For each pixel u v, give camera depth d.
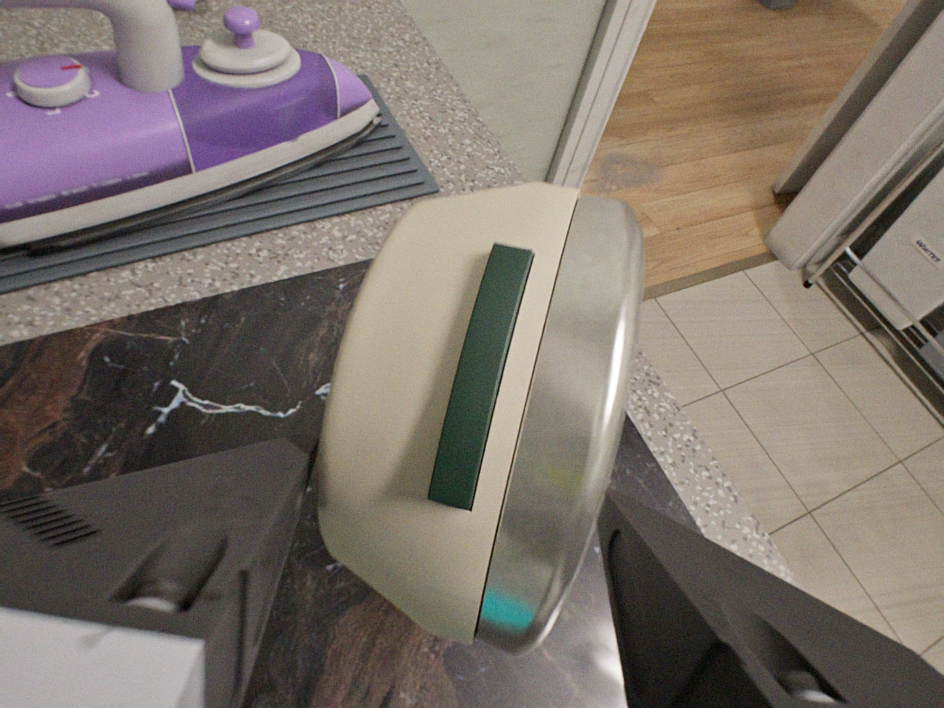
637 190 1.861
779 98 2.327
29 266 0.300
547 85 0.785
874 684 0.070
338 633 0.236
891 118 1.392
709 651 0.076
